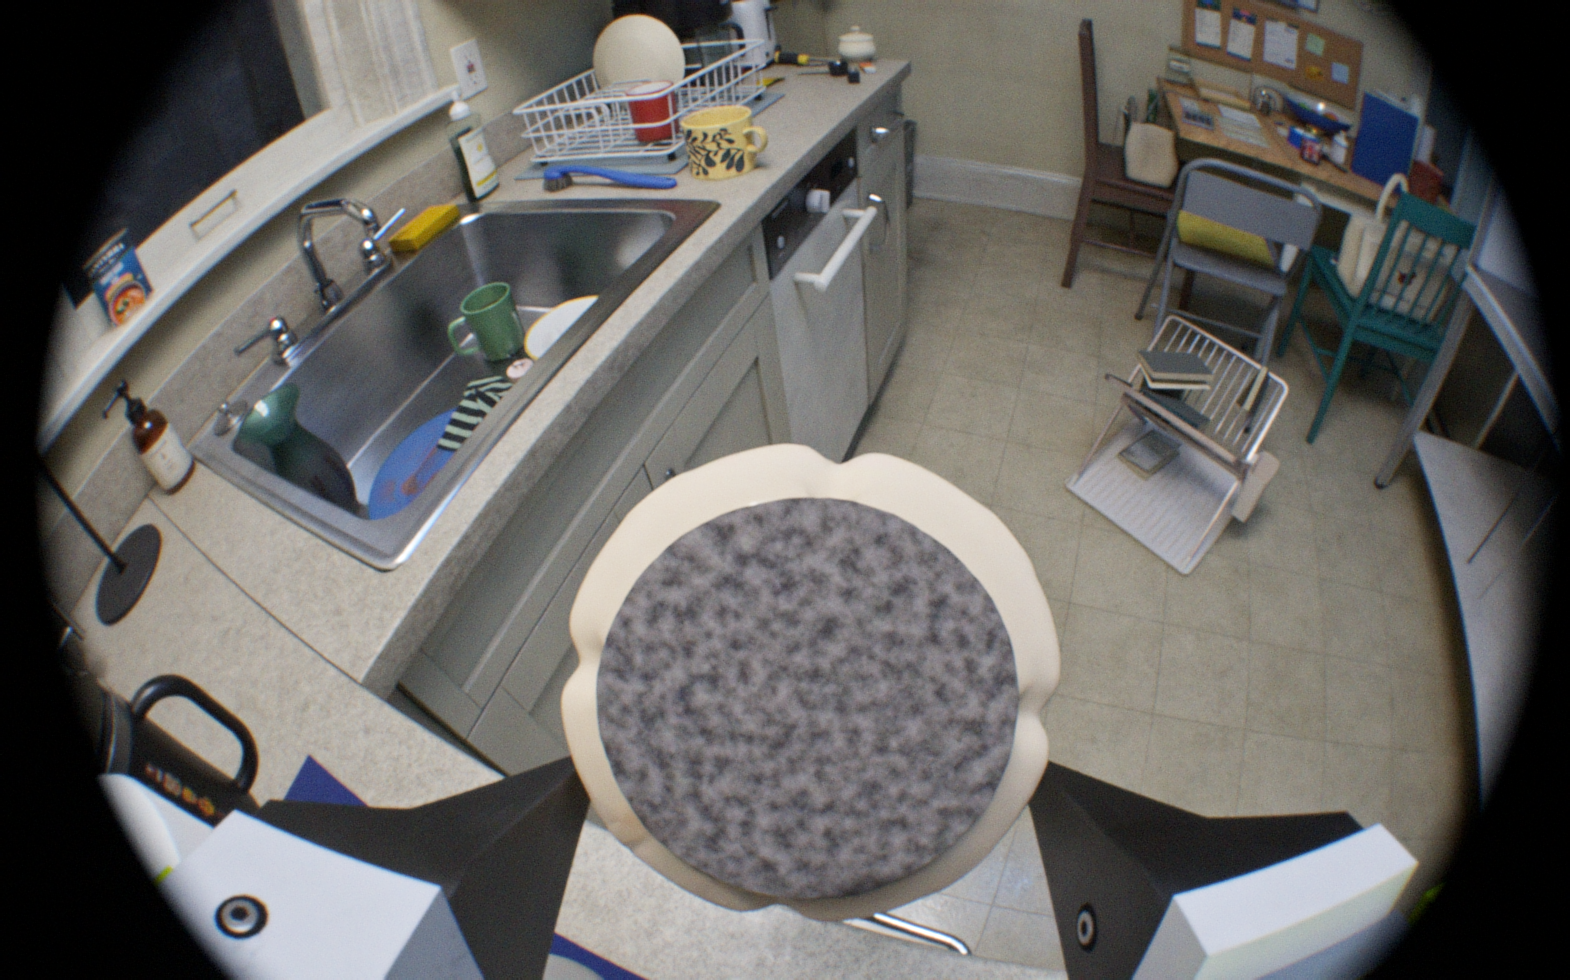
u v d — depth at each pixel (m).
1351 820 0.063
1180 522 1.541
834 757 0.094
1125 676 1.297
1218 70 1.883
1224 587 1.402
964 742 0.094
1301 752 1.085
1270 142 1.502
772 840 0.092
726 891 0.098
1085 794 0.096
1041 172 2.550
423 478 0.818
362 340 0.847
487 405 0.866
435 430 0.866
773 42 1.413
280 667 0.426
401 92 0.869
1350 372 1.875
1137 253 2.057
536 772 0.106
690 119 0.921
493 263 1.037
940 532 0.106
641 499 0.816
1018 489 1.675
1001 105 2.406
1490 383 1.258
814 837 0.092
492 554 0.581
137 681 0.408
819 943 0.294
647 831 0.099
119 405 0.551
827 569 0.100
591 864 0.330
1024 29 2.119
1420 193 1.223
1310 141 1.350
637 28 1.025
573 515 0.705
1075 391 1.902
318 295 0.790
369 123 0.895
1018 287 2.292
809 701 0.096
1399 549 1.366
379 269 0.869
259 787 0.351
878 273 1.612
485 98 1.068
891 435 1.843
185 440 0.664
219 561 0.512
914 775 0.093
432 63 0.915
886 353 1.814
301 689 0.412
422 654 0.509
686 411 0.875
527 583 0.650
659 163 0.994
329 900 0.051
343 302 0.820
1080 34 1.595
